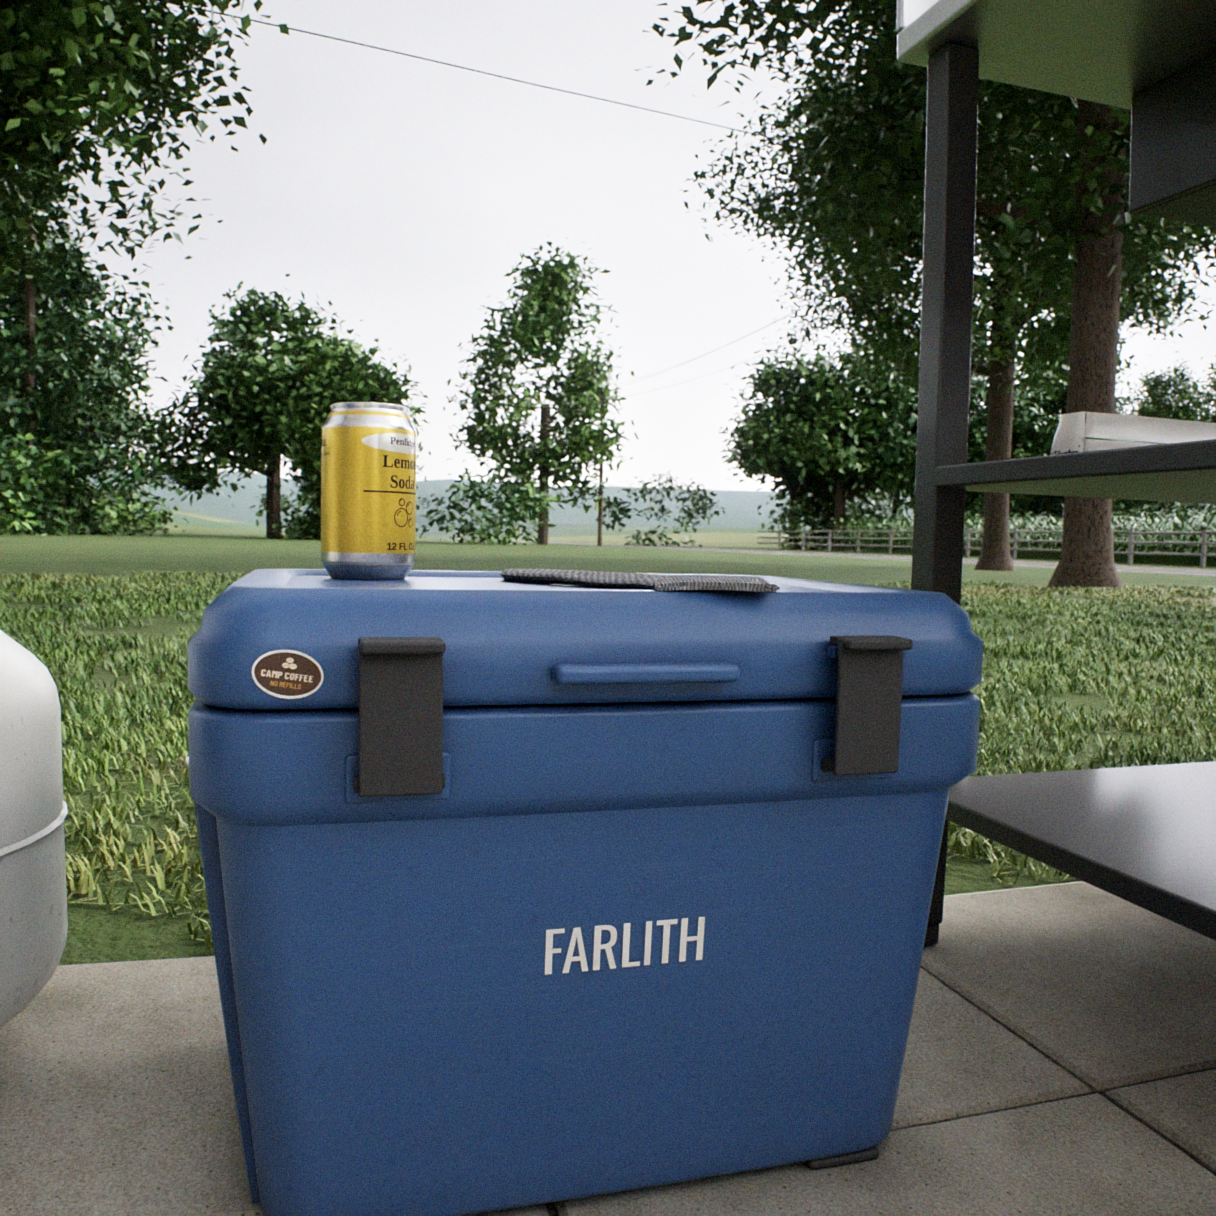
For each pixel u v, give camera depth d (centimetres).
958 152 93.7
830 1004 60.8
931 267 96.0
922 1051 78.4
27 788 65.6
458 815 52.5
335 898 51.5
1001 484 88.5
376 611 50.5
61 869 71.4
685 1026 58.2
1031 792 96.9
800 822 58.2
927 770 58.8
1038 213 1021.0
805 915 59.3
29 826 65.8
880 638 55.0
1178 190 96.4
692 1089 59.0
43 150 991.4
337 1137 53.5
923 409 97.5
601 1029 56.8
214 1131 64.9
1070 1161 63.5
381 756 48.6
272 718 48.8
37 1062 72.3
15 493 3976.8
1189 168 95.0
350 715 49.9
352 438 68.7
